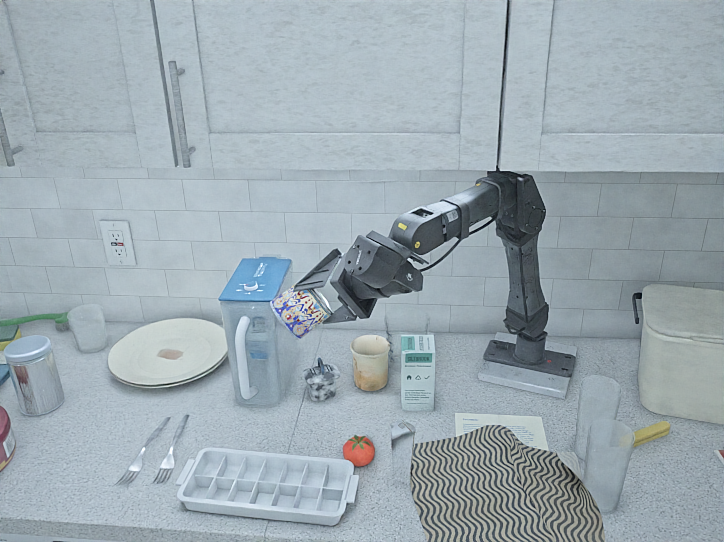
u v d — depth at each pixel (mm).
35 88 1105
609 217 1424
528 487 1123
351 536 1056
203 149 1112
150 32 1037
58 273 1634
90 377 1465
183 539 1086
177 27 1029
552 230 1451
